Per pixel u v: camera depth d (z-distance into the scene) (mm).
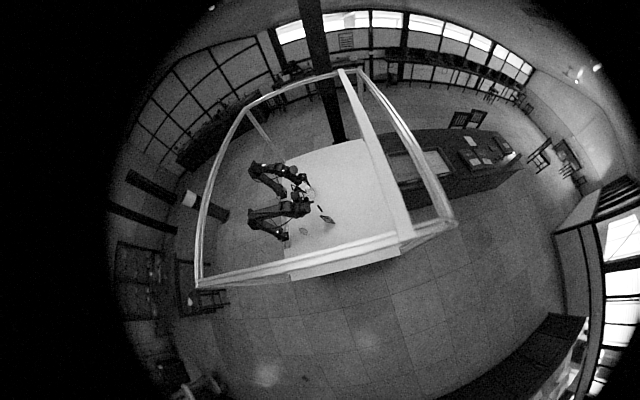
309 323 1459
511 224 1867
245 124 2334
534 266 1647
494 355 1257
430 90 3081
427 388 1170
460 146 1334
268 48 1176
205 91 1064
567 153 2415
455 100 2974
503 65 2123
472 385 1036
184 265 1492
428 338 1424
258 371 1115
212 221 1822
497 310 1484
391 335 1445
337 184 1165
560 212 1999
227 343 1184
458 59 2282
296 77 1949
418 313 1526
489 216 1898
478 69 2489
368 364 1317
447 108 2760
